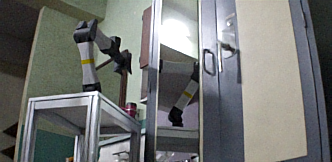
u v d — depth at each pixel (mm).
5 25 4848
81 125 1784
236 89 1373
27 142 1404
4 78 5133
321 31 1221
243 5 1462
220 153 1343
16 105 5158
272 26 1313
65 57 3515
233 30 1469
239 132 1303
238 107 1341
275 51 1273
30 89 3163
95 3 3711
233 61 1426
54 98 1442
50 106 1436
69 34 3619
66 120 1697
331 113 1081
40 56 3325
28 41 5299
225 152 1326
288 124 1148
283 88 1203
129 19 3316
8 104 5070
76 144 1806
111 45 1871
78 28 1675
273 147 1167
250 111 1289
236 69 1402
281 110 1185
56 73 3398
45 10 3492
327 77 1135
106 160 2109
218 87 1447
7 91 5114
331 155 1005
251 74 1333
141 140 1898
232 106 1365
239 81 1373
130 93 2947
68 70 3500
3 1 4294
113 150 2079
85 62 1655
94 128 1331
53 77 3364
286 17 1271
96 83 1677
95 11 3683
